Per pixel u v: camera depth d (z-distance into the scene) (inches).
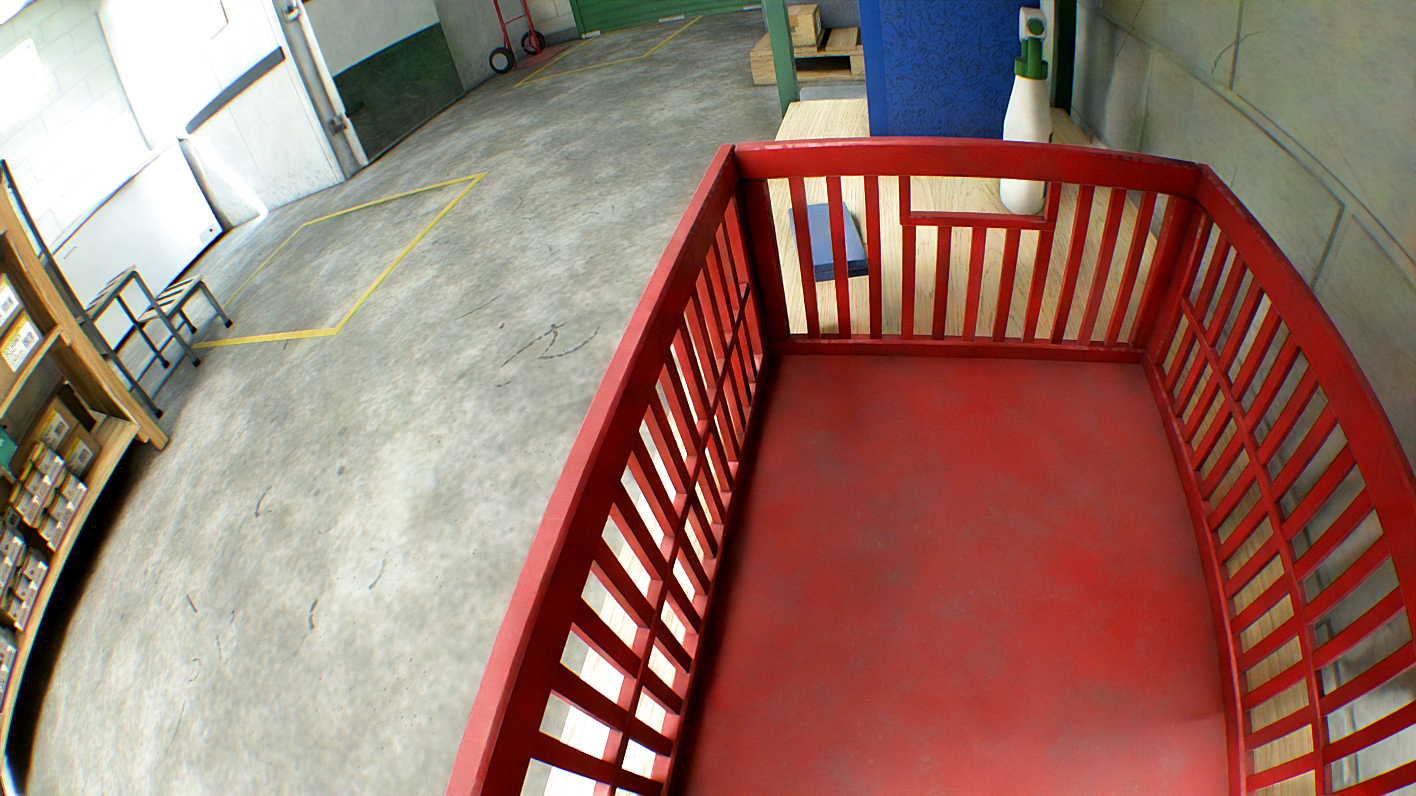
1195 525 12.57
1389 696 6.47
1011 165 13.23
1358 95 7.80
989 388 17.42
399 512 30.99
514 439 33.57
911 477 15.75
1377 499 5.41
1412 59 4.88
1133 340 16.36
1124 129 27.64
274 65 71.13
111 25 54.49
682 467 11.91
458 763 5.12
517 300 44.30
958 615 12.81
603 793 8.11
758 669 12.79
